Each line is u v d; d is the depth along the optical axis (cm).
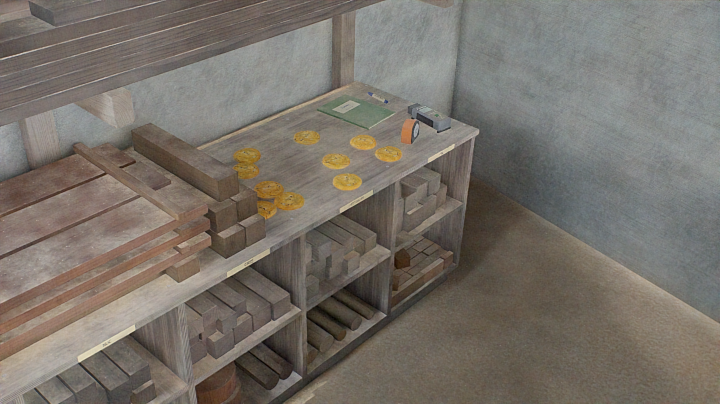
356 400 219.4
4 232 153.3
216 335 182.9
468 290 263.6
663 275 265.0
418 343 240.4
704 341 245.1
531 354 237.6
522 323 249.9
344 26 247.3
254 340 190.4
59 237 152.4
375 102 247.8
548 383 227.3
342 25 246.3
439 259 255.8
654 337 246.0
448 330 245.9
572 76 269.6
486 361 234.4
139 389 168.9
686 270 256.7
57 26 133.3
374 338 241.7
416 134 225.3
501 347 239.9
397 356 235.1
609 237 279.3
